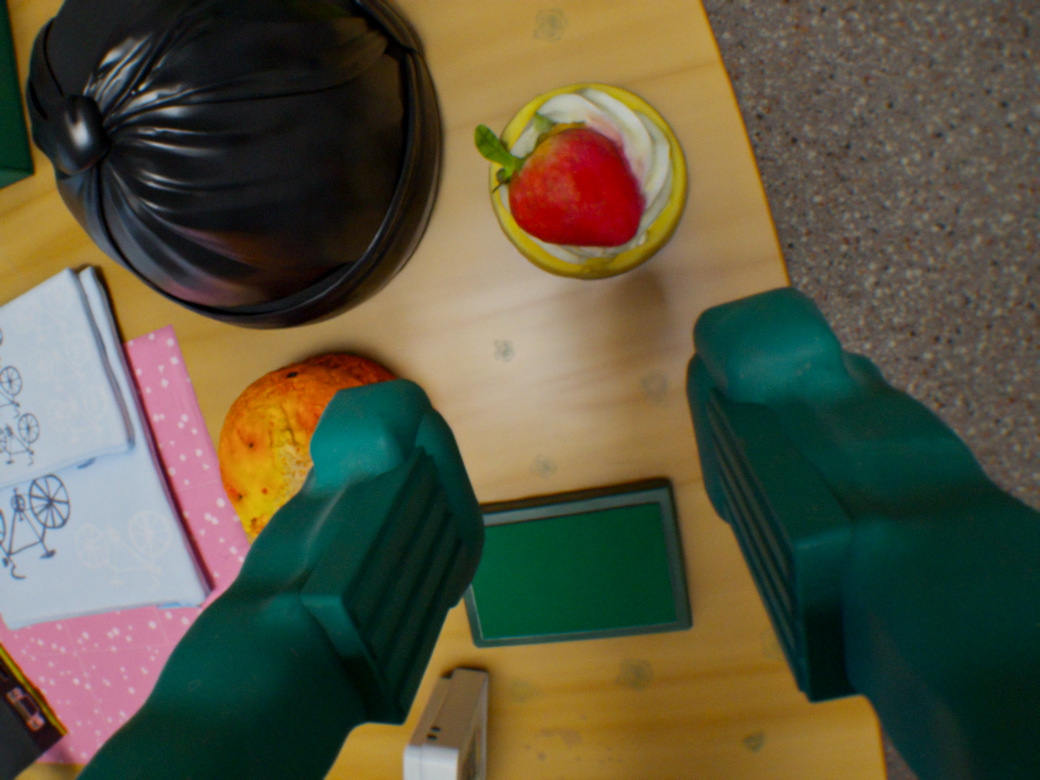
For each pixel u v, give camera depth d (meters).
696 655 0.287
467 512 0.101
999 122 0.887
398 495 0.087
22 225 0.405
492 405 0.312
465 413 0.317
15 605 0.429
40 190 0.397
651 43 0.270
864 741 0.262
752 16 1.006
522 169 0.236
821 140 0.989
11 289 0.414
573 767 0.313
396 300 0.324
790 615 0.057
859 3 0.943
